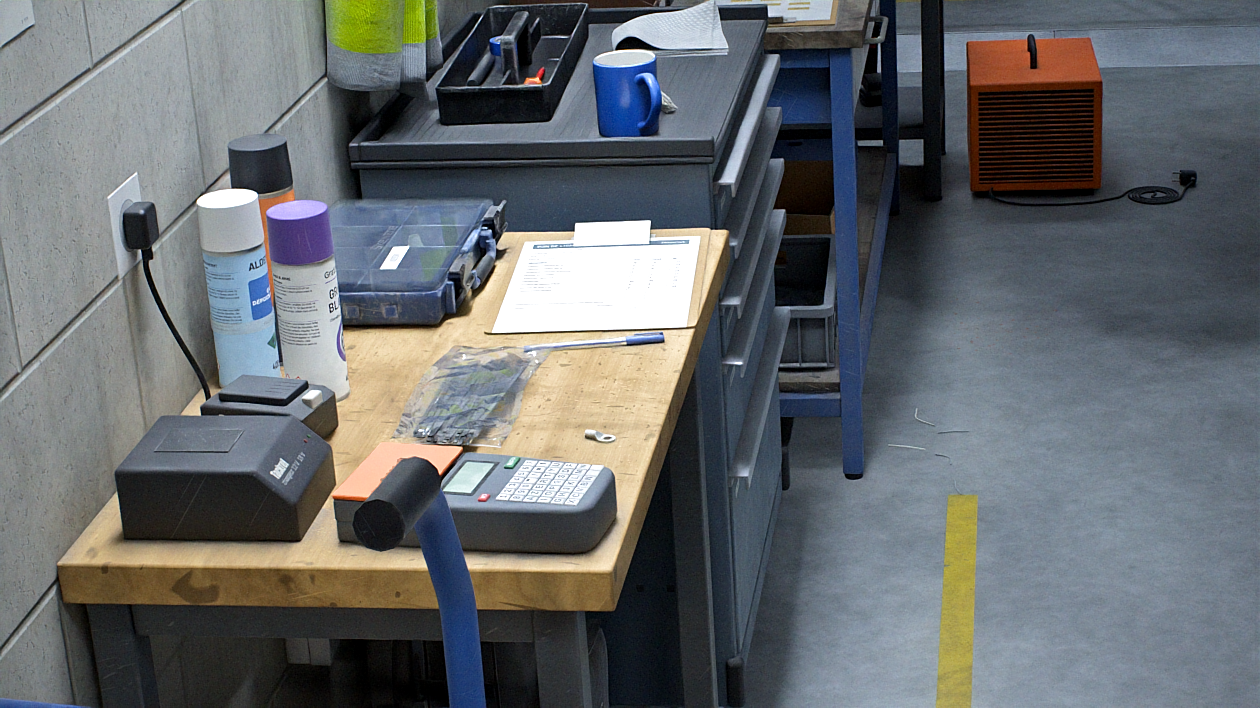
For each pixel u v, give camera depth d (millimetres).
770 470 3529
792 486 4078
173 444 2130
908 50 6798
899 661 3484
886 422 4311
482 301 2642
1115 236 5189
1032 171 5443
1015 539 3835
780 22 3843
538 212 2918
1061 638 3518
